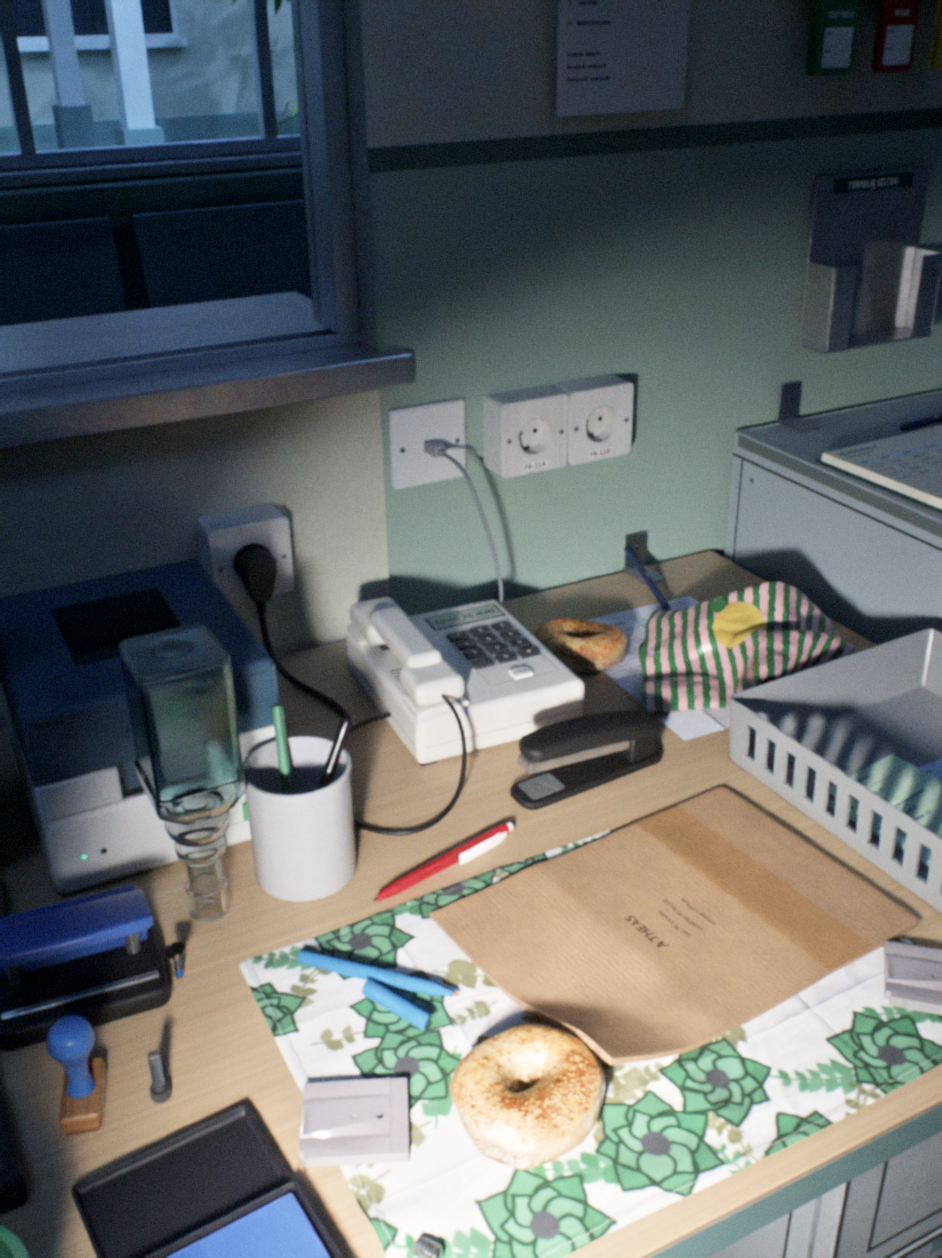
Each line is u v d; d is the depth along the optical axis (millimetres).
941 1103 766
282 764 949
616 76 1202
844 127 1370
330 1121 746
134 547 1178
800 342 1449
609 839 996
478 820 1030
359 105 1124
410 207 1171
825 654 1183
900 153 1422
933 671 1195
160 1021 833
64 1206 706
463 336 1252
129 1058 804
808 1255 876
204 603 1030
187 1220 694
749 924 902
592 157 1239
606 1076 784
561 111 1189
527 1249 677
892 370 1557
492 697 1111
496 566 1256
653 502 1460
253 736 962
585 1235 684
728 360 1426
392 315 1207
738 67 1277
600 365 1345
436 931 908
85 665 937
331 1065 795
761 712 1106
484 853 990
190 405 1127
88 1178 712
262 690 949
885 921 905
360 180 1159
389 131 1132
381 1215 691
